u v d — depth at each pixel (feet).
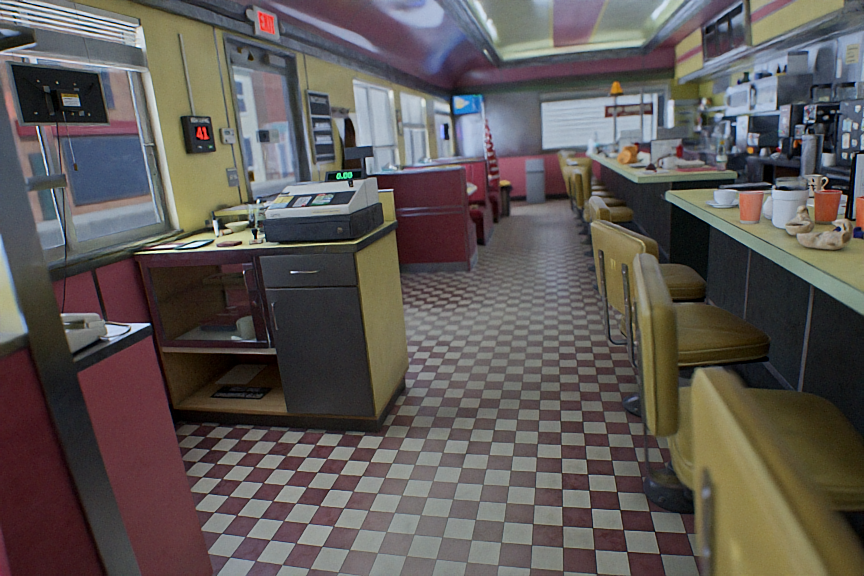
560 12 22.466
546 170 34.121
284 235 7.244
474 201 22.057
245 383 9.250
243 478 7.057
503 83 33.060
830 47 15.670
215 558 5.610
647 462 3.443
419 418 8.284
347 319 7.326
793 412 3.569
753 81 19.280
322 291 7.291
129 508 4.040
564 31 26.788
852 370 4.672
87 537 2.998
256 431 8.283
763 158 17.102
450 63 28.659
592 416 7.874
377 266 7.914
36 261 2.710
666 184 12.693
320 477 6.958
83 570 2.953
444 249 17.389
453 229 17.130
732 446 1.613
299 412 7.967
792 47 16.917
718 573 1.852
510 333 11.555
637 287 3.413
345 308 7.285
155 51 8.383
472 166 21.874
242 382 9.300
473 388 9.136
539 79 32.516
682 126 15.476
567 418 7.888
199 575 4.818
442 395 8.981
